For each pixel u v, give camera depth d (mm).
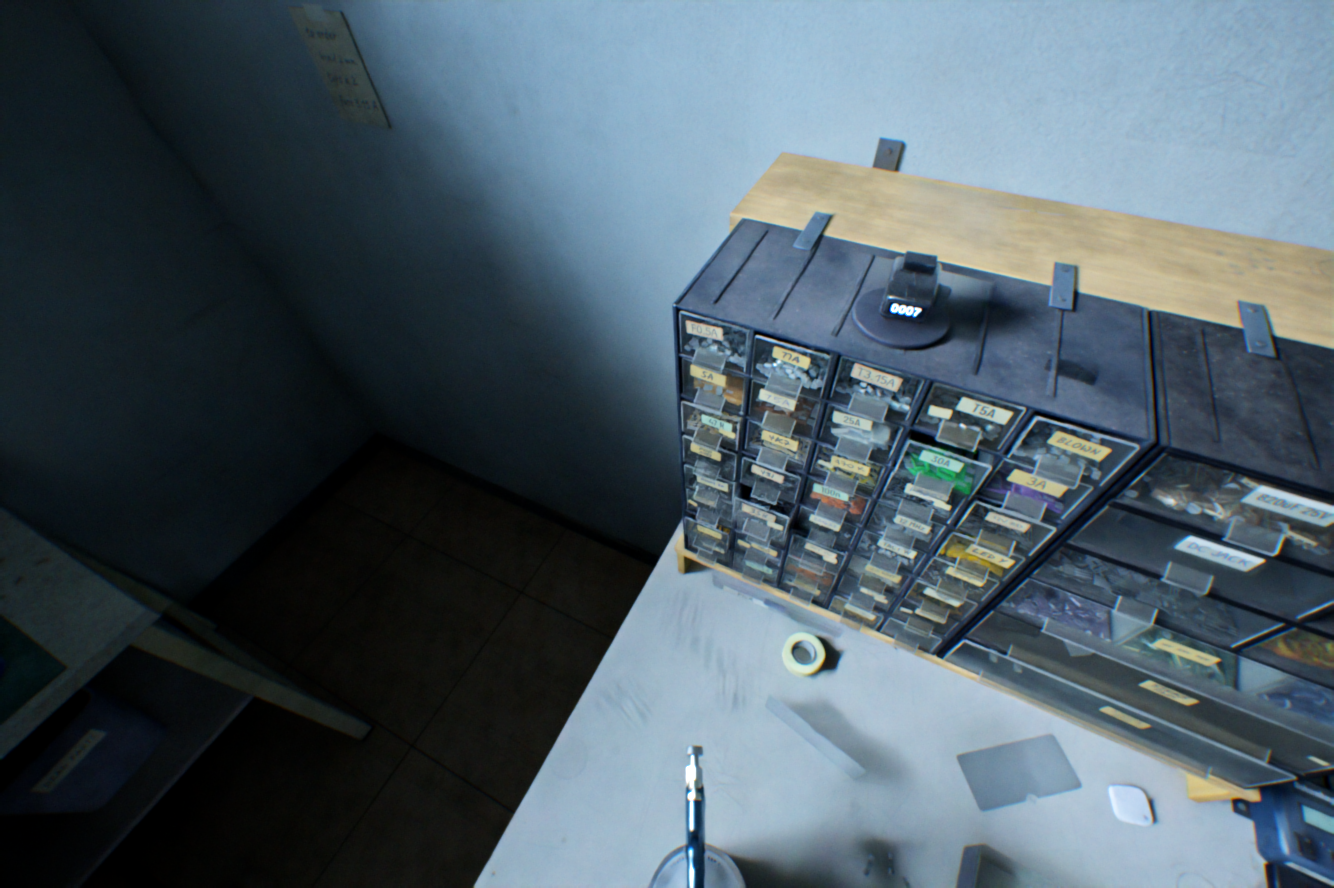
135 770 1170
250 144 1053
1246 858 607
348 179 996
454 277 1067
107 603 797
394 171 925
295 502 1749
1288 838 583
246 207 1230
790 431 487
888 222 511
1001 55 474
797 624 785
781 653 759
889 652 757
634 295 882
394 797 1298
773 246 489
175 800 1305
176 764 1175
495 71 704
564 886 605
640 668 751
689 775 467
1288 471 324
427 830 1256
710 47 571
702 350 468
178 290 1287
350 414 1825
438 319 1207
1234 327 406
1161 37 424
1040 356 391
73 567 836
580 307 963
